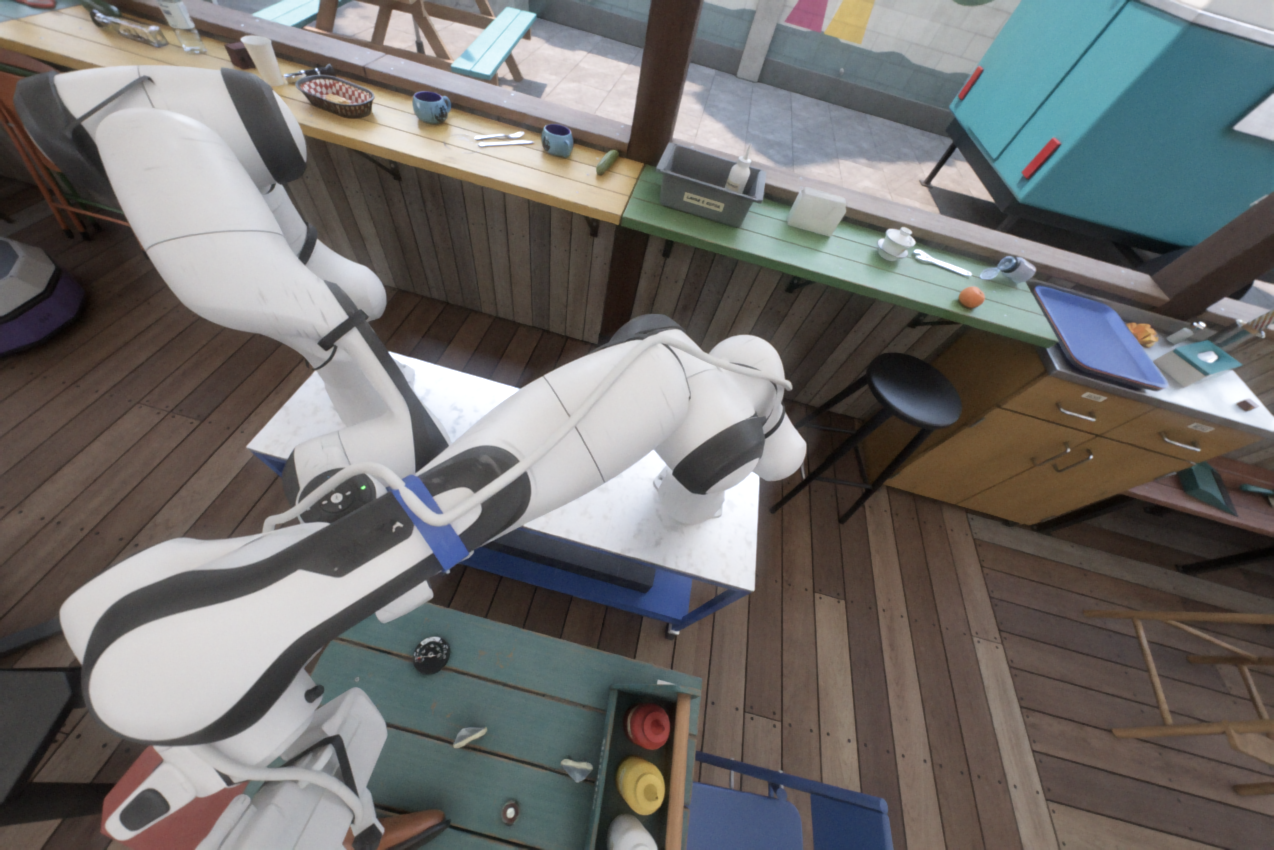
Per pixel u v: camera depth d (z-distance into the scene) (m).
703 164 1.382
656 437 0.345
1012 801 1.422
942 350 1.833
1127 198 2.785
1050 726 1.576
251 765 0.299
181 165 0.355
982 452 1.663
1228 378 1.423
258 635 0.224
